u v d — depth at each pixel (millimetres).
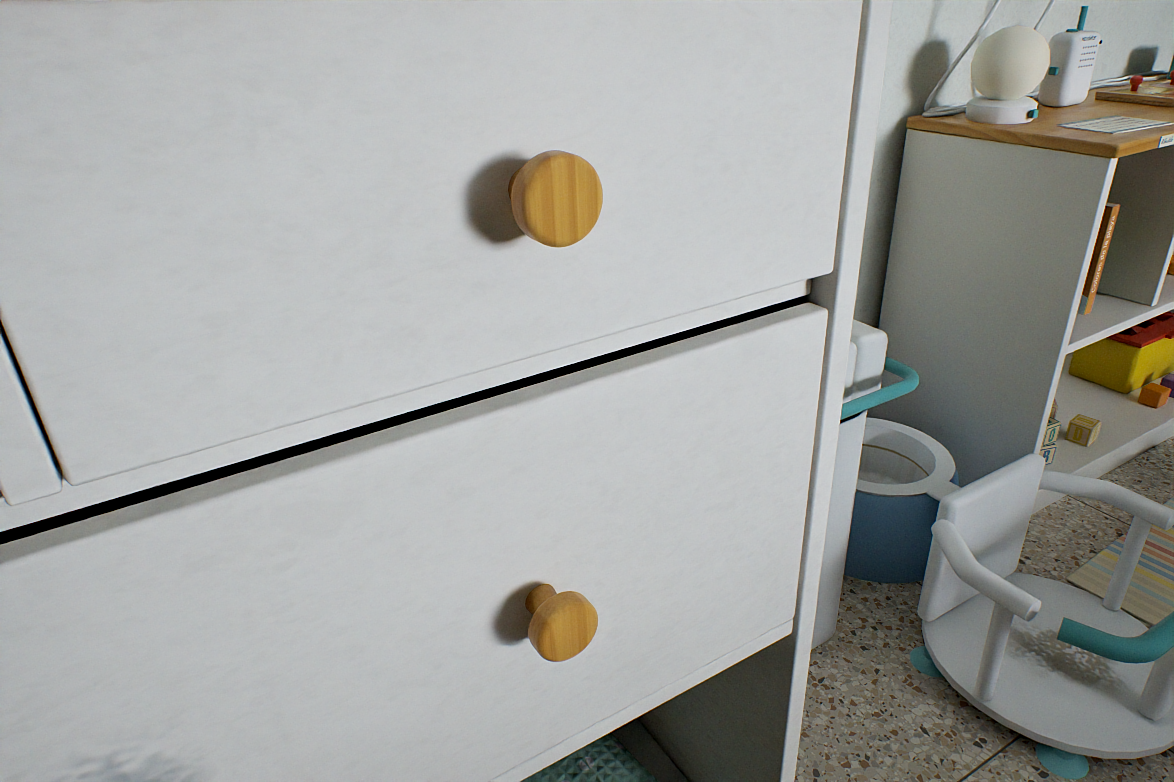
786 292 483
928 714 998
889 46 1206
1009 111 1166
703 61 369
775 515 534
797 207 436
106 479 319
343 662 392
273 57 277
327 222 308
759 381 474
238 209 289
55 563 303
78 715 331
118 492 323
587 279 381
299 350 321
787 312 480
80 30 246
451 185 328
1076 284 1113
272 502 340
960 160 1212
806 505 550
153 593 328
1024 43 1129
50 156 255
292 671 379
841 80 417
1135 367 1553
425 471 375
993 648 925
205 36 264
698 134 383
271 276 304
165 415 303
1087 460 1380
